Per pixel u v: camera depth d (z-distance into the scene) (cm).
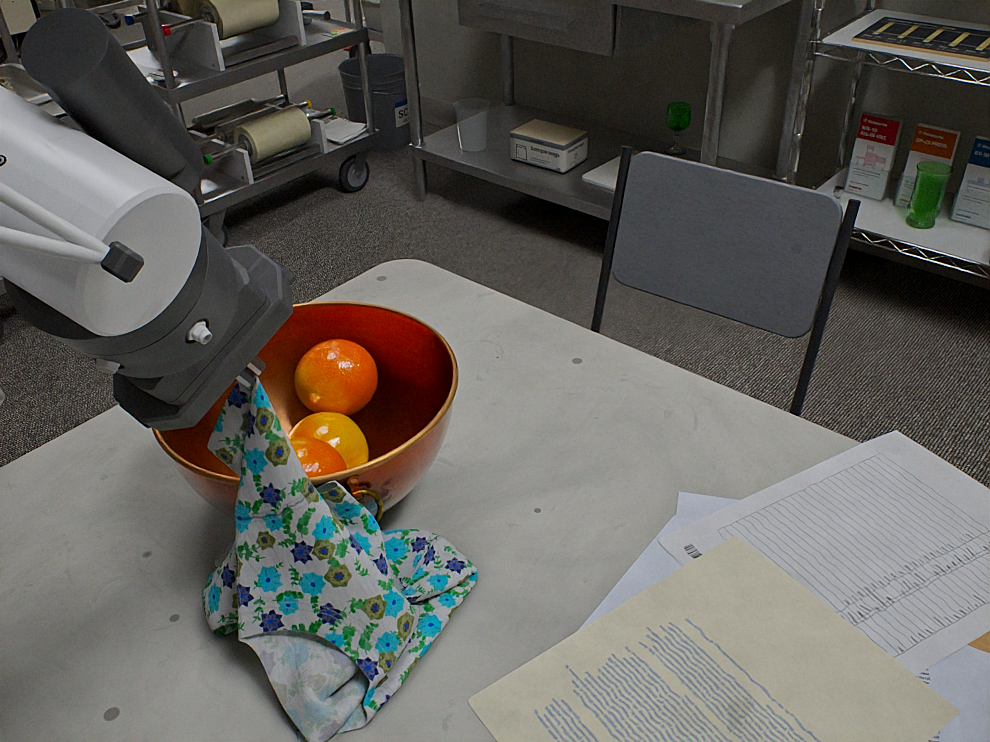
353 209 304.2
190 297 42.6
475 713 66.2
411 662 68.7
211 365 52.0
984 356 224.8
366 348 89.8
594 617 72.8
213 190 277.1
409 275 118.4
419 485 86.0
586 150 278.9
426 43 348.7
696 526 80.3
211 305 44.8
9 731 66.3
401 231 290.1
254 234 291.9
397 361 88.7
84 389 226.6
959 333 233.3
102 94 35.2
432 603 73.3
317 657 66.9
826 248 123.3
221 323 46.4
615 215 140.8
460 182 318.8
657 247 138.1
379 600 67.1
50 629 73.7
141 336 41.8
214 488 70.0
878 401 211.9
